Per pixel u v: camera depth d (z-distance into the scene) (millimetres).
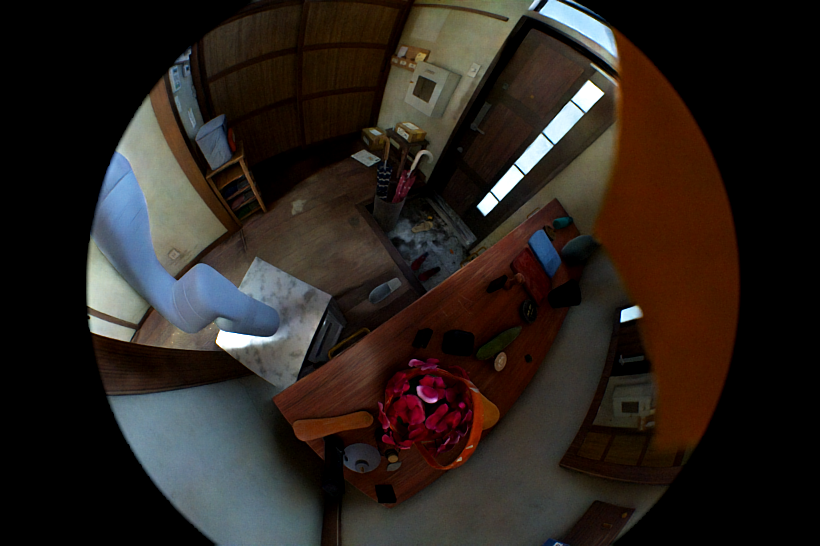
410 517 183
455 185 1604
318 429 260
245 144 929
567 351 406
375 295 1231
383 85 1211
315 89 897
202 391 205
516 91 650
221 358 351
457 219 1846
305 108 1031
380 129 1681
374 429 296
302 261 1189
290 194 1307
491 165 1202
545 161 860
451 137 1202
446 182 1669
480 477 233
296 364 417
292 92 803
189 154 308
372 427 296
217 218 813
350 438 276
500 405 380
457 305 429
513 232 580
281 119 991
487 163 1217
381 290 1241
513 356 432
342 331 1138
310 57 546
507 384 403
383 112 1523
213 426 170
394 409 207
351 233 1361
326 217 1342
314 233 1275
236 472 127
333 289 1201
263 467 214
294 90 796
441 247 1775
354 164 1596
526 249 558
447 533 118
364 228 1405
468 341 364
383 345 356
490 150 1123
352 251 1321
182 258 701
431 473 284
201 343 741
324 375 305
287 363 410
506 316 462
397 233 1684
